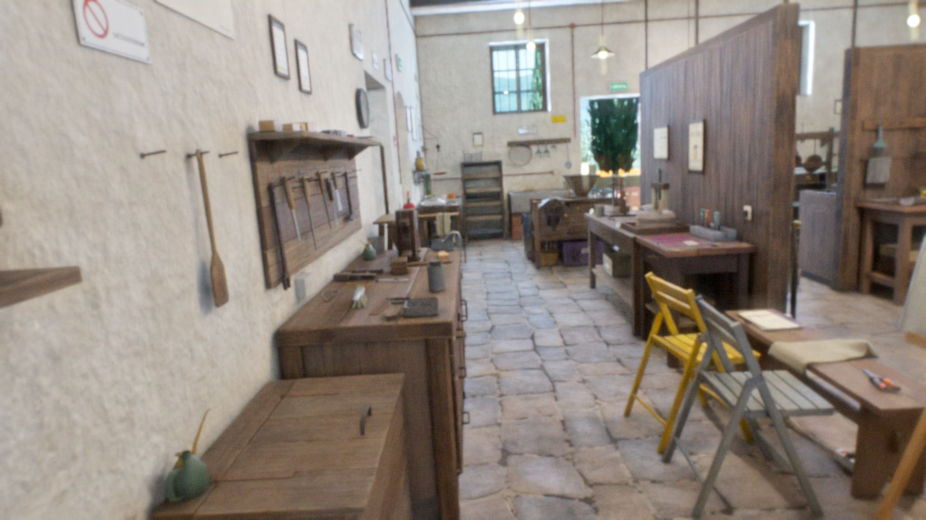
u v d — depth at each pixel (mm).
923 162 5024
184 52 1598
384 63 5543
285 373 2162
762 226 3438
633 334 4379
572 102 9696
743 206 3664
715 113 3995
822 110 9673
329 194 2943
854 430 2793
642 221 4349
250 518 1274
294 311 2418
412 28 8862
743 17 9418
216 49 1806
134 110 1340
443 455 2217
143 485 1290
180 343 1486
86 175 1159
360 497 1300
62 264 1077
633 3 9396
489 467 2665
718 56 3896
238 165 1923
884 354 3723
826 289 5349
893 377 2326
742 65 3568
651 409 2854
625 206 5399
